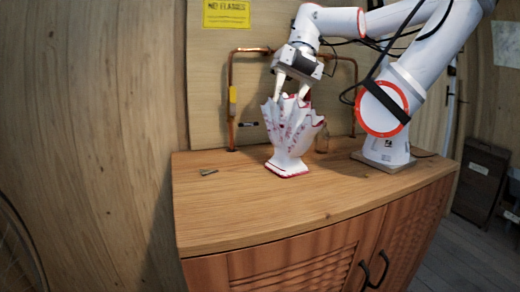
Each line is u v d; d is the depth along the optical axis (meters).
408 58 0.360
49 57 0.490
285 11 0.673
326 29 0.501
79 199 0.640
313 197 0.426
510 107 1.050
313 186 0.471
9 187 0.518
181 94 0.674
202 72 0.651
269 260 0.355
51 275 0.649
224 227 0.341
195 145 0.704
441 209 0.583
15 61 0.436
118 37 0.560
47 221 0.607
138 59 0.601
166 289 0.851
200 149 0.713
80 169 0.620
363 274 0.490
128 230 0.728
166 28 0.602
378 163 0.543
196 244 0.301
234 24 0.638
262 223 0.352
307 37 0.508
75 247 0.669
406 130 0.520
